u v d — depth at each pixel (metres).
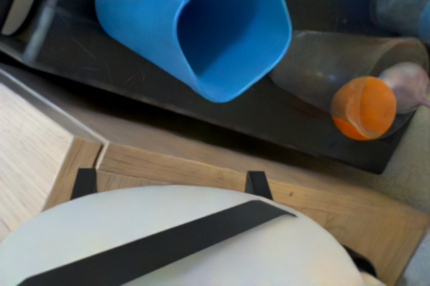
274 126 0.448
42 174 0.278
